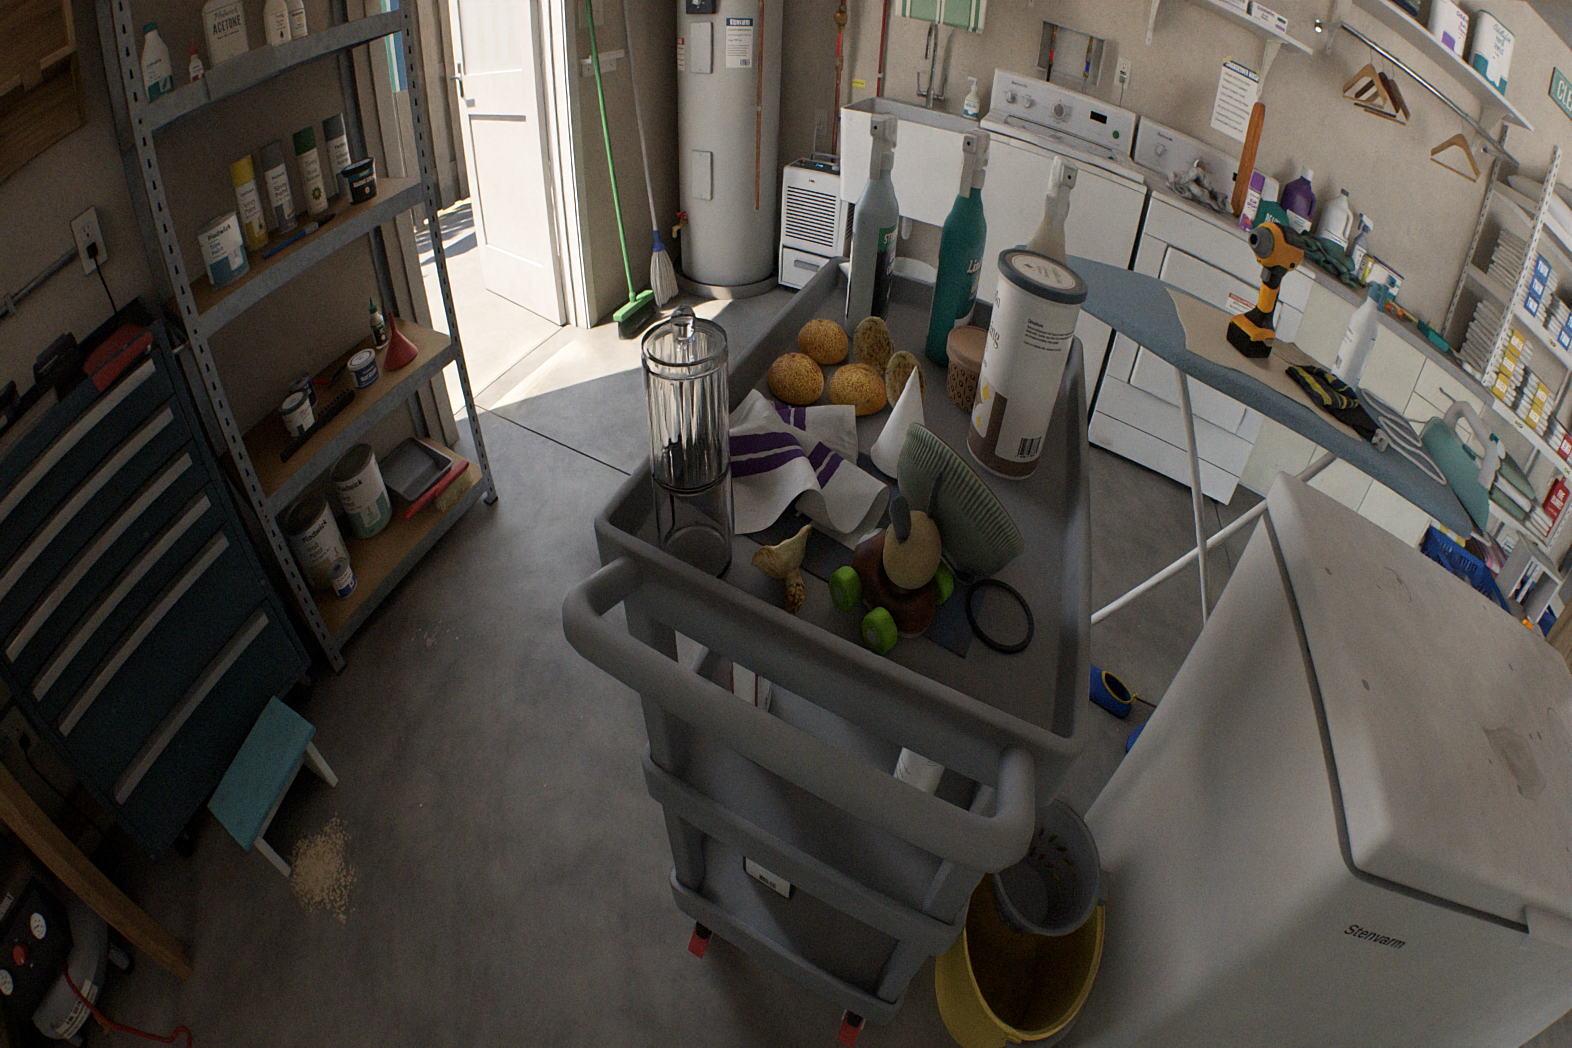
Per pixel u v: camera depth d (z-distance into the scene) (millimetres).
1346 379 819
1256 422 1796
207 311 786
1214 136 1949
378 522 1552
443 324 2740
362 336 1547
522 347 2552
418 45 3376
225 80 660
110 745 639
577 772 1250
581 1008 921
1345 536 561
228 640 944
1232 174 1850
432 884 1027
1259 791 532
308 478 1137
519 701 1356
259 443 1170
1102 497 2025
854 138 2245
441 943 951
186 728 839
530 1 1873
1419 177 1403
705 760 751
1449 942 289
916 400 592
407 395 1391
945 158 2120
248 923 848
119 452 611
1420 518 1629
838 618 492
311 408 1270
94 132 561
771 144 2667
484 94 2292
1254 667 623
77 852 498
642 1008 937
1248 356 826
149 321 687
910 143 2152
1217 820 612
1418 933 311
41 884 450
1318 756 433
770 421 603
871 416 699
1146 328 839
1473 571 1568
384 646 1413
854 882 614
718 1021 935
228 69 660
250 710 1018
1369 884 326
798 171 2639
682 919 1059
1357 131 1526
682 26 2322
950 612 497
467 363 2455
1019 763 362
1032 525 584
